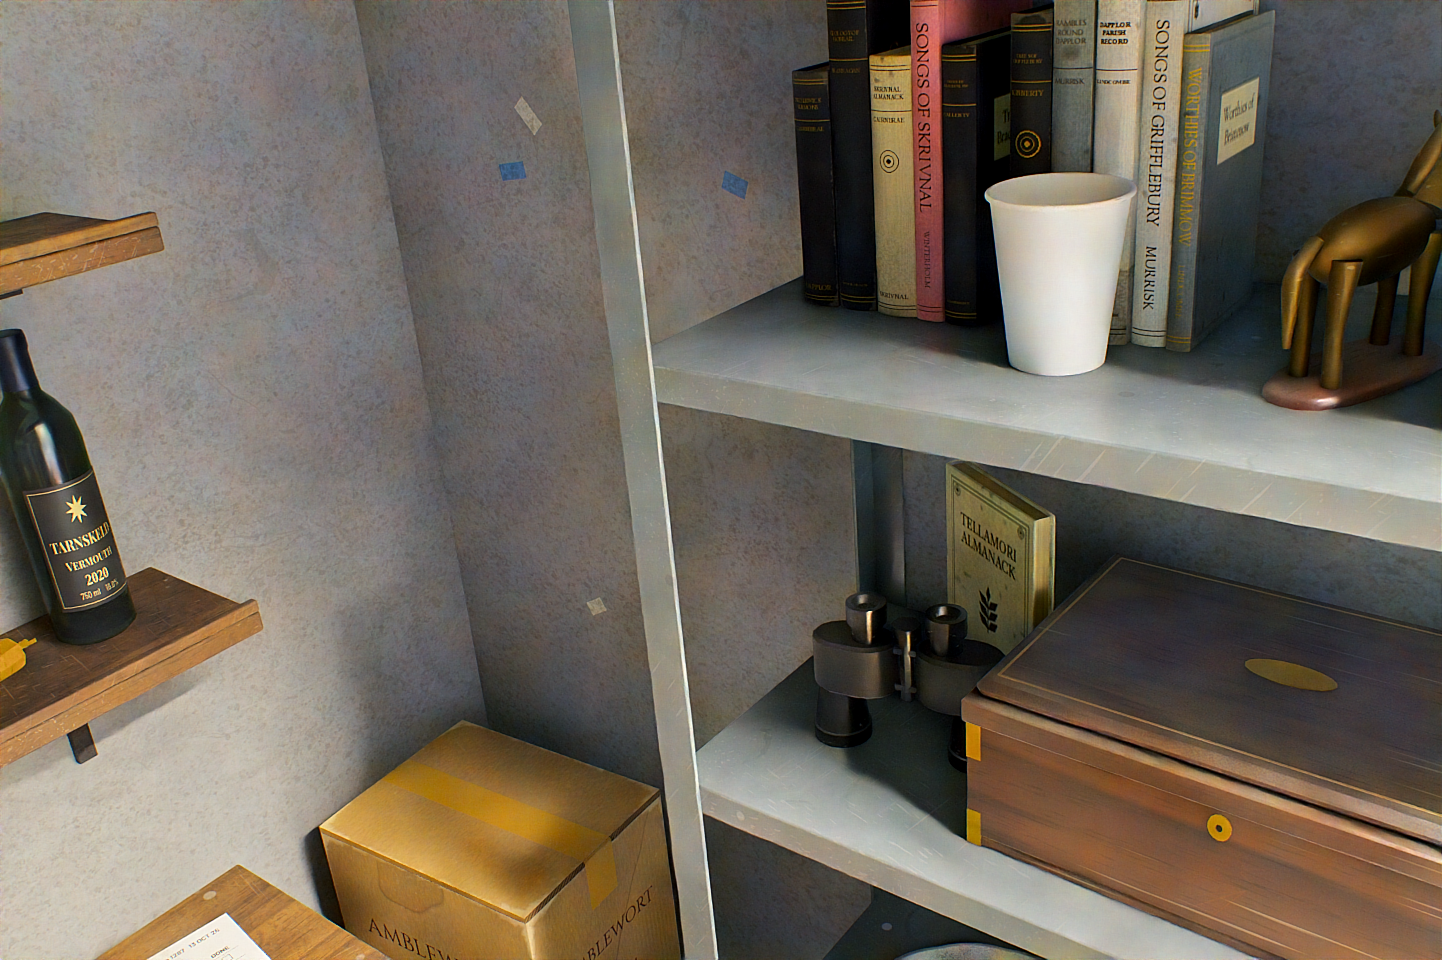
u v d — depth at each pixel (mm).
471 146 1435
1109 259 786
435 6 1388
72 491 1186
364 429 1588
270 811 1583
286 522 1523
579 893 1457
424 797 1588
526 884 1429
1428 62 850
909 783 1035
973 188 884
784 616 1408
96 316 1299
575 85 1309
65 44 1227
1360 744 807
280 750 1578
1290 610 956
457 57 1396
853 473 1223
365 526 1617
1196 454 693
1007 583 1053
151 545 1393
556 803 1554
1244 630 937
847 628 1071
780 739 1104
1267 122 924
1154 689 880
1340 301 715
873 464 1246
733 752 1093
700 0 1179
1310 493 658
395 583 1673
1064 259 778
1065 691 887
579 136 1331
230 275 1407
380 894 1536
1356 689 860
